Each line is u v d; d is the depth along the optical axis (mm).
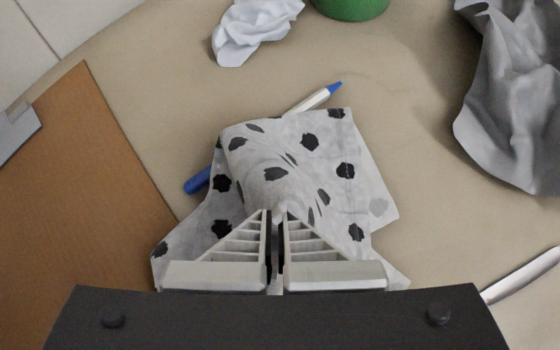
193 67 313
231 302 87
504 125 251
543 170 247
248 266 104
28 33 288
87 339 71
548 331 212
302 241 128
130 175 279
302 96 295
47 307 246
